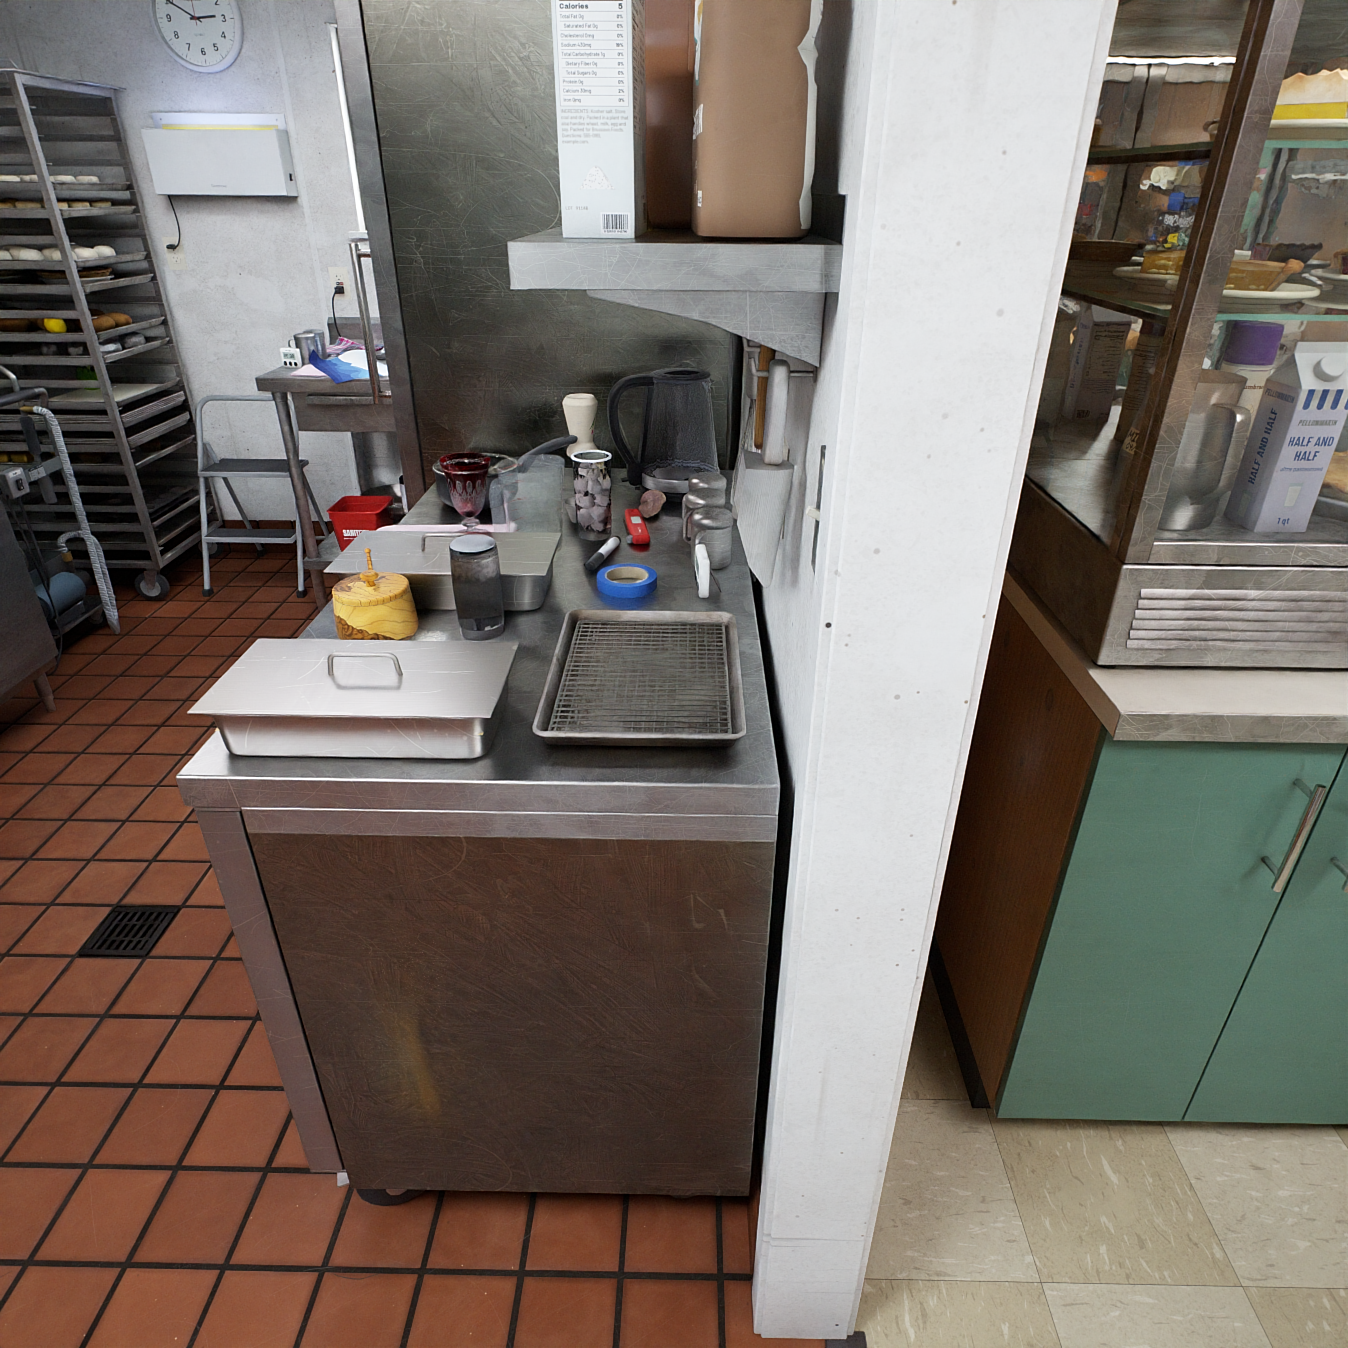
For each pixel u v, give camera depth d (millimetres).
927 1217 1424
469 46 1690
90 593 3559
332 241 3363
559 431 2040
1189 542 1055
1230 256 904
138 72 3113
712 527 1429
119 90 3139
